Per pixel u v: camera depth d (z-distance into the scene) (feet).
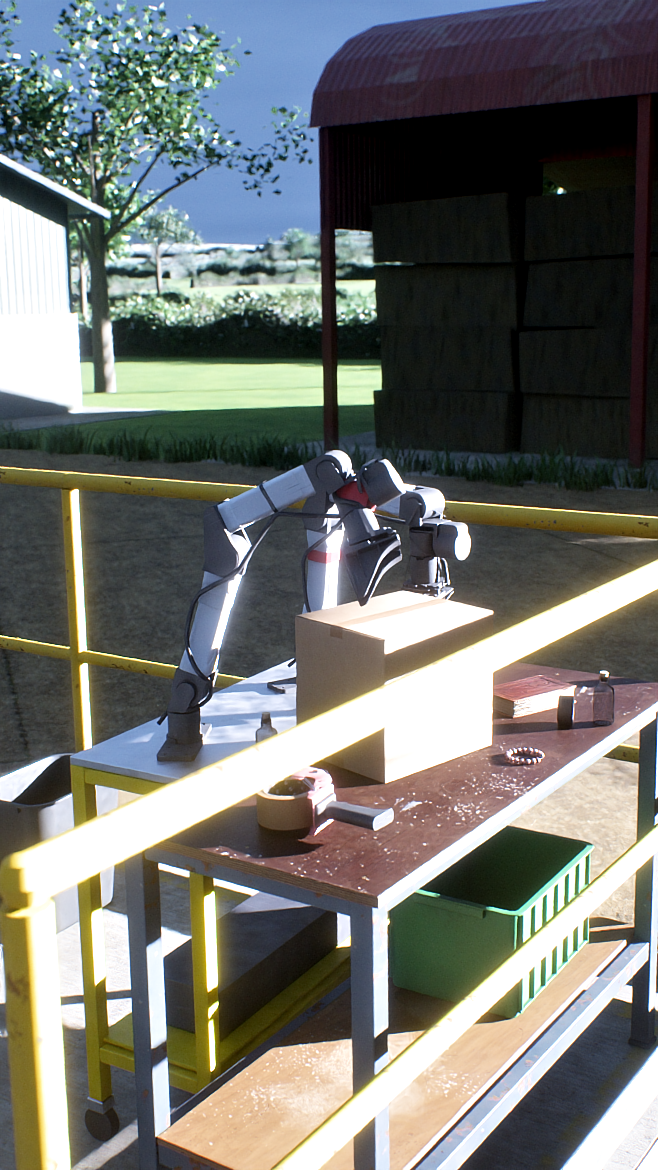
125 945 11.423
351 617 7.834
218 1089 7.798
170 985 8.675
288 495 7.909
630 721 8.579
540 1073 8.141
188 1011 8.635
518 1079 7.913
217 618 8.168
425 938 8.712
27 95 107.700
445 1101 7.642
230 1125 7.456
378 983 6.374
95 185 110.706
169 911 12.044
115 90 113.081
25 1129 4.069
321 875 6.371
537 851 9.561
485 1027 8.407
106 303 112.590
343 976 9.505
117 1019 10.247
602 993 8.884
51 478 12.971
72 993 10.645
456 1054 8.113
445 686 5.889
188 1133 7.391
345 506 7.820
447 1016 6.384
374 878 6.327
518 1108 9.033
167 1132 7.404
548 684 9.005
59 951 11.339
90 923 8.434
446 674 5.918
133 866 7.101
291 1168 5.305
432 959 8.713
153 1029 7.266
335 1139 5.522
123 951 11.318
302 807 6.863
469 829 6.887
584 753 7.996
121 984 10.771
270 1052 8.172
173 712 8.359
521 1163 8.460
